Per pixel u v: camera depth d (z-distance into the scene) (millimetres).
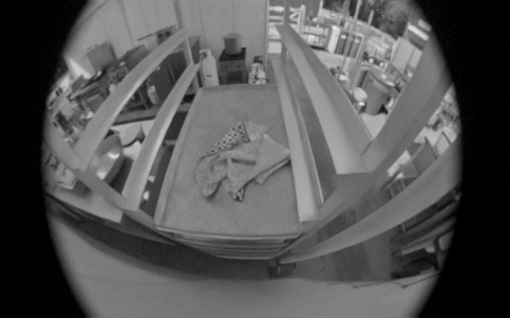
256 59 2520
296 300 354
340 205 188
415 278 158
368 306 161
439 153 677
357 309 170
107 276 232
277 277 1131
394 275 933
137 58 2020
